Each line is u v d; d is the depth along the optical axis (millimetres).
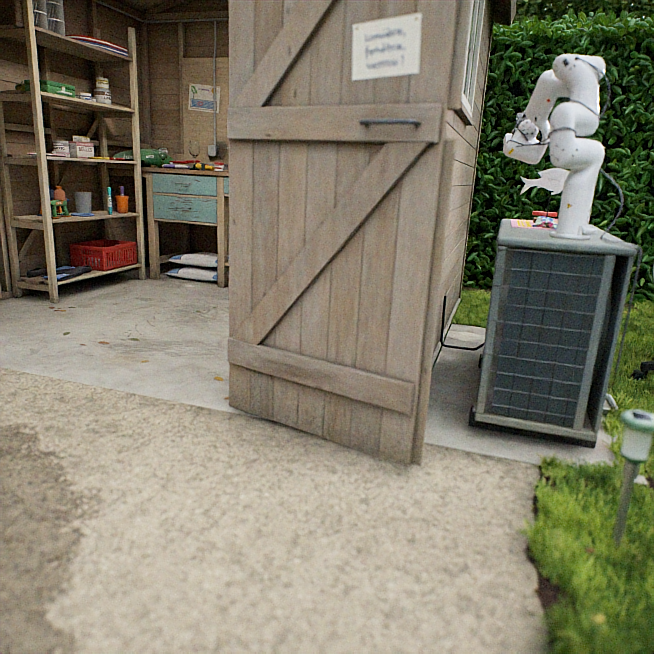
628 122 4114
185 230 4648
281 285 1786
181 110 4484
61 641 1047
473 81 2753
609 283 1687
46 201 3285
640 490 1643
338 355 1747
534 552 1360
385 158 1502
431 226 1493
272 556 1307
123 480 1586
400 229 1543
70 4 3735
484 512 1524
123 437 1834
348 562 1300
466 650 1074
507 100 4355
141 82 4531
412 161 1466
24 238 3624
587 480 1715
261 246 1822
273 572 1255
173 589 1189
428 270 1526
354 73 1520
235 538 1363
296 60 1608
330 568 1277
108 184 4193
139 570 1239
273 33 1630
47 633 1063
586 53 4132
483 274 4765
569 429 1837
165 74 4500
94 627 1082
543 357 1812
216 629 1092
